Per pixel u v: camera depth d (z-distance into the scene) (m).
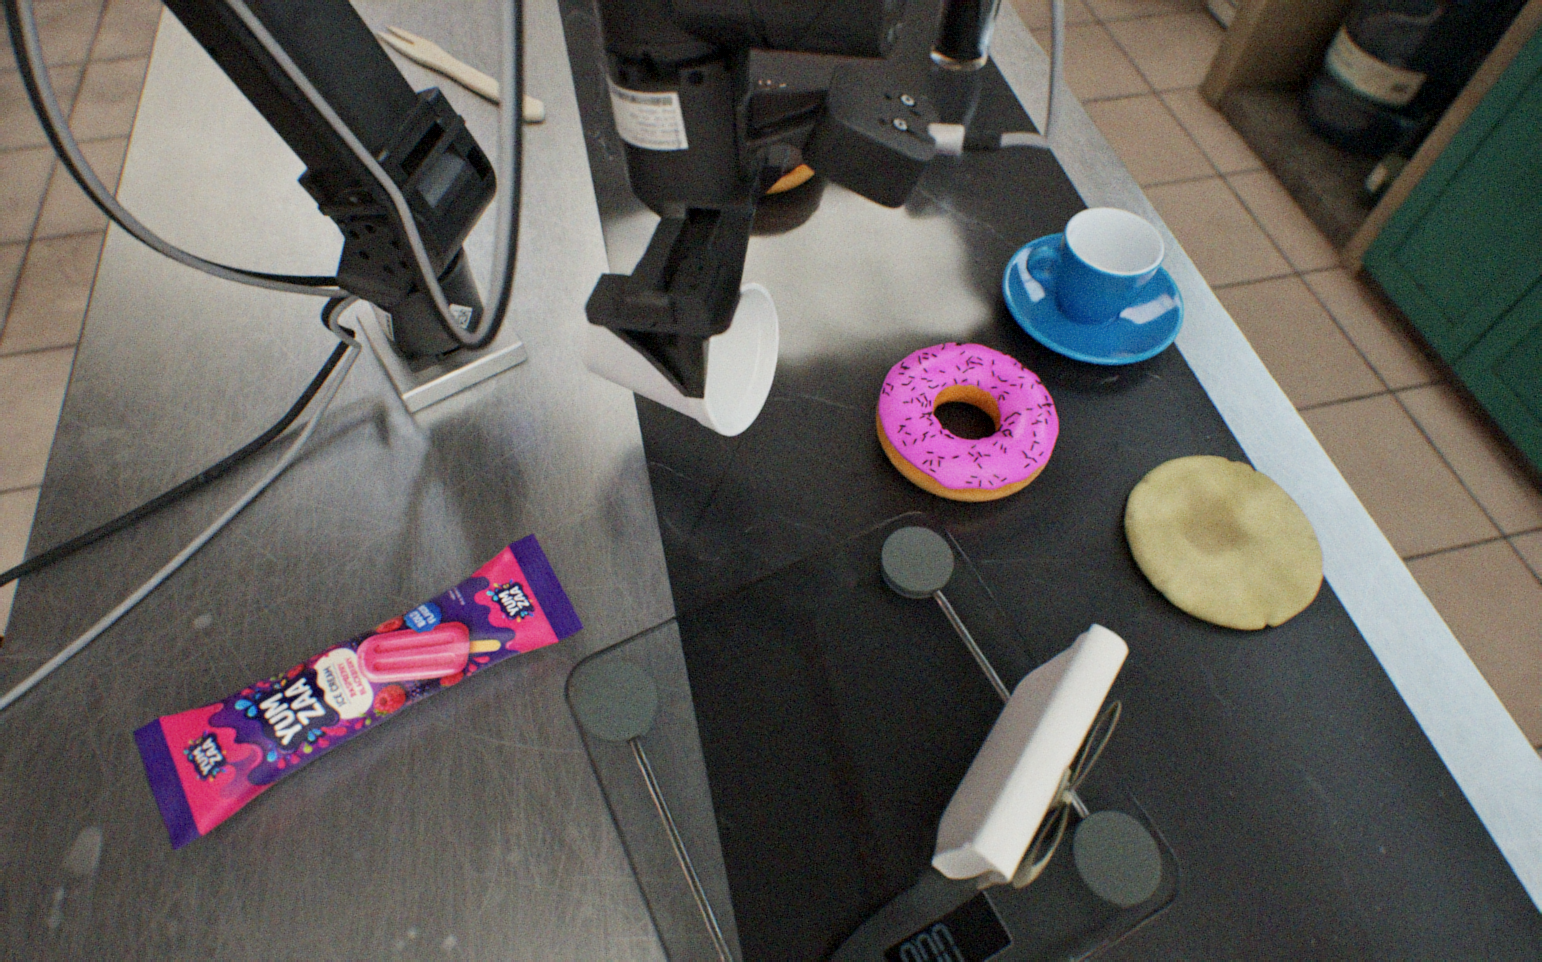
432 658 0.425
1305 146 2.060
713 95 0.336
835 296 0.601
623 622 0.468
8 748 0.425
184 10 0.374
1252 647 0.467
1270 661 0.463
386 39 0.751
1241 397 0.561
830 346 0.576
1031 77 0.747
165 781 0.399
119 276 0.598
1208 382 0.567
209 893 0.392
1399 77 1.889
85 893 0.391
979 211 0.652
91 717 0.434
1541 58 1.431
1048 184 0.670
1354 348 1.796
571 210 0.644
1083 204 0.659
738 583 0.481
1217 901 0.399
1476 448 1.663
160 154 0.668
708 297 0.345
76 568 0.478
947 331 0.586
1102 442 0.538
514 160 0.285
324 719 0.407
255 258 0.610
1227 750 0.437
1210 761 0.433
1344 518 0.513
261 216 0.633
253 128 0.688
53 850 0.401
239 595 0.471
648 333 0.400
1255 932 0.392
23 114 2.117
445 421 0.537
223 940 0.382
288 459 0.514
